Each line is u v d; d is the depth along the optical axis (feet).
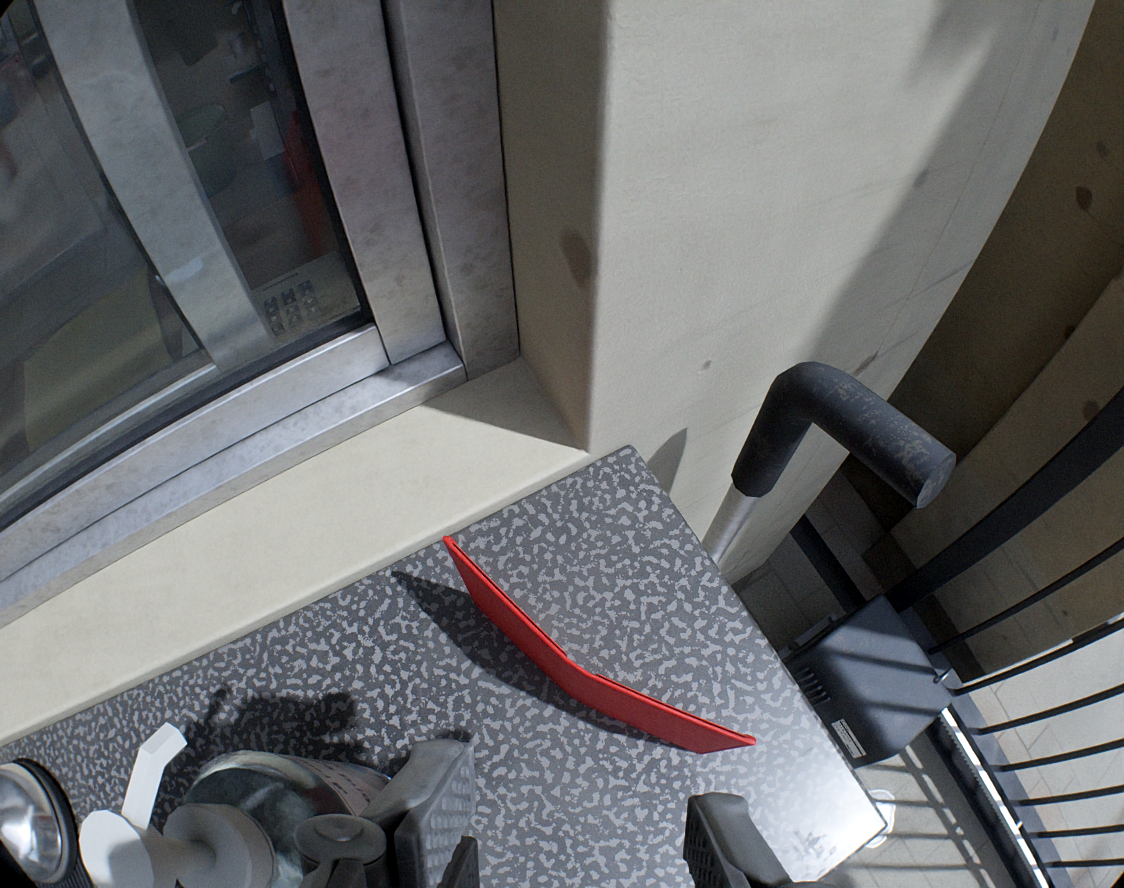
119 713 0.881
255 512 1.087
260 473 1.090
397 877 0.283
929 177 1.015
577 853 0.826
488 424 1.189
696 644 1.008
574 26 0.524
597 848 0.831
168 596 0.990
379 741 0.913
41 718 0.821
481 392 1.225
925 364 3.452
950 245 1.356
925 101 0.805
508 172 0.869
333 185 0.801
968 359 3.100
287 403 1.086
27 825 0.601
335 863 0.230
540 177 0.776
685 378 1.129
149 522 1.000
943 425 3.501
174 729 0.362
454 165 0.816
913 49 0.686
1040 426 2.439
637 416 1.147
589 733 0.932
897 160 0.908
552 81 0.620
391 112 0.757
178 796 0.816
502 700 0.958
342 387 1.140
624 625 1.026
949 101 0.836
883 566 4.147
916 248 1.247
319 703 0.939
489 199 0.900
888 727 2.887
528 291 1.038
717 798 0.394
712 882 0.304
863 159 0.857
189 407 0.968
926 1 0.609
